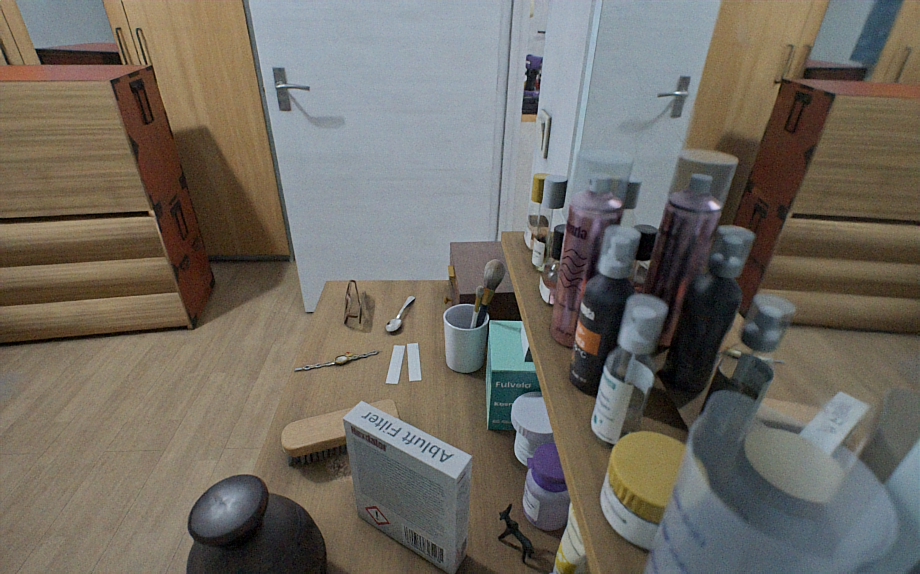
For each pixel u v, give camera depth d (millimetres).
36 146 1653
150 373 1888
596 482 355
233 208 2496
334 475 632
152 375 1879
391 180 1951
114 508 1394
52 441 1594
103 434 1624
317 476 630
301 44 1676
